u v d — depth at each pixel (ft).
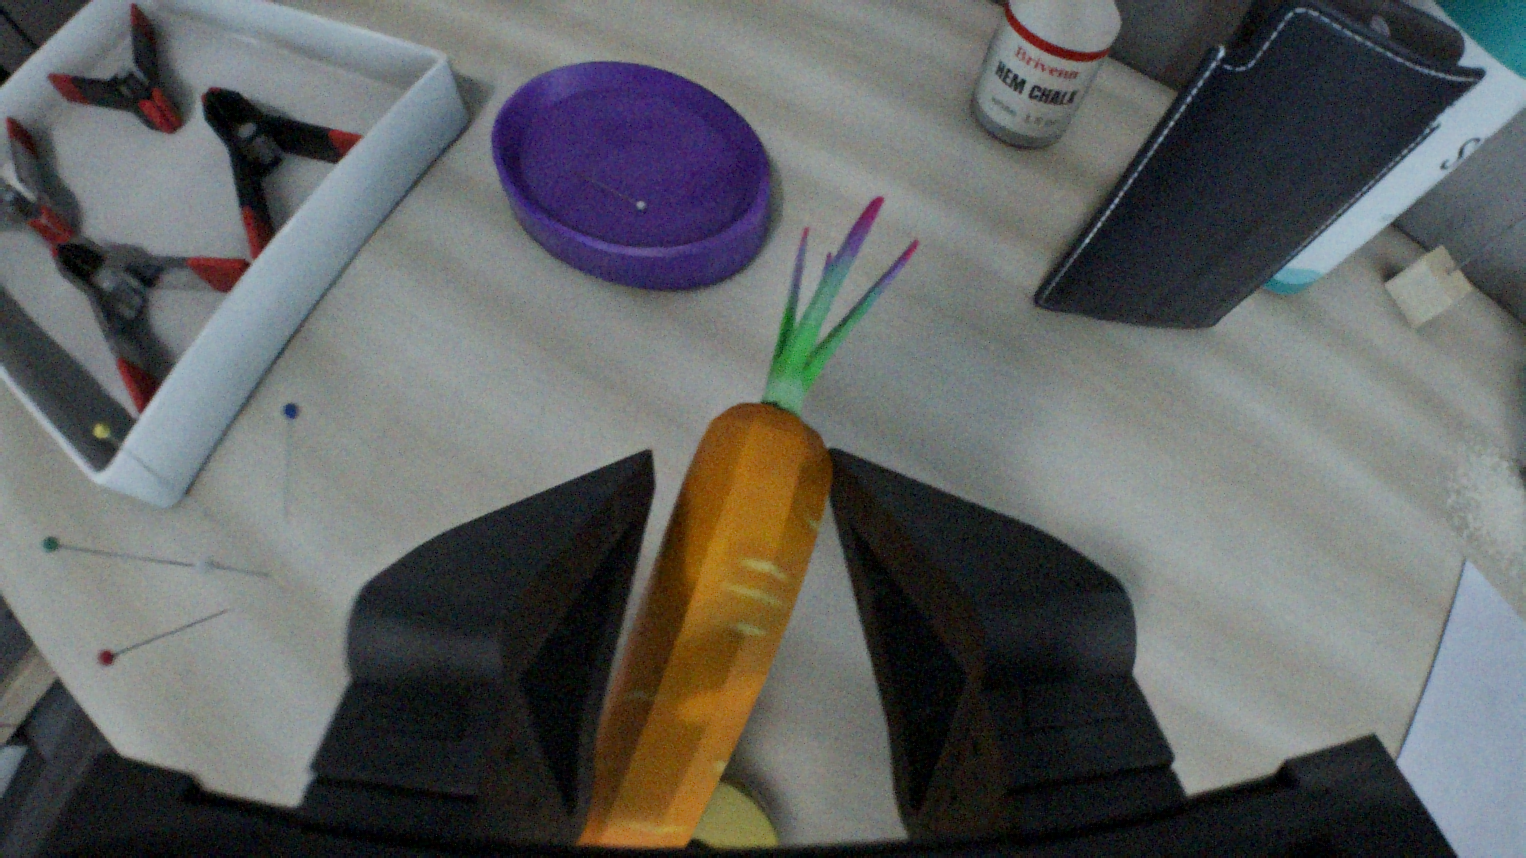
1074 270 0.683
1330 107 0.396
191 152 0.797
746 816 0.501
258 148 0.749
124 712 0.520
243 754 0.523
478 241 0.760
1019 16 0.703
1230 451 0.705
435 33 0.908
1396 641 0.619
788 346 0.486
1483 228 0.782
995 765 0.210
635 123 0.773
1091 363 0.739
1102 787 0.193
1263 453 0.706
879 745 0.574
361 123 0.819
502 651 0.221
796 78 0.888
